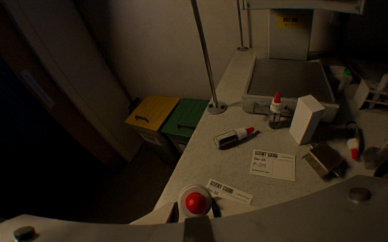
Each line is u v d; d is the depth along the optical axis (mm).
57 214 1207
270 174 258
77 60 900
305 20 307
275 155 280
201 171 299
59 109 883
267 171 263
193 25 687
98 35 955
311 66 355
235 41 670
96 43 973
